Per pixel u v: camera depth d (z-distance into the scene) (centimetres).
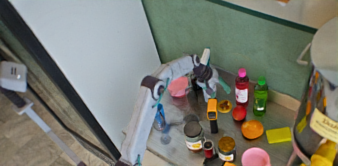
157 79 96.0
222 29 136.7
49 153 251.1
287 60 127.2
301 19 109.3
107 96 162.3
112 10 141.1
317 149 98.0
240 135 143.3
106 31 143.4
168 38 167.5
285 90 141.6
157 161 146.5
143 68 175.5
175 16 150.0
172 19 153.1
